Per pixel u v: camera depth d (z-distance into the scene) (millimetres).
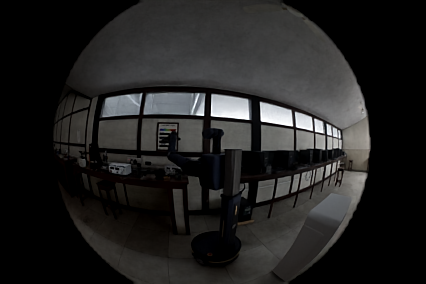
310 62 1085
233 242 964
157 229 1467
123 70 1343
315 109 2553
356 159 2293
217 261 781
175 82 1964
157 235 1310
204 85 2114
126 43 833
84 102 1561
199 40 1123
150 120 2009
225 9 605
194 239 1093
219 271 716
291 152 2104
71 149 1425
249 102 2455
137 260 614
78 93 1407
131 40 825
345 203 303
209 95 2198
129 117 1898
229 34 1017
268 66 1513
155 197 1971
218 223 1852
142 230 1320
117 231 1011
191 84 2065
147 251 879
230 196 904
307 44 748
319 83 1482
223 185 961
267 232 1414
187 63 1539
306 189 2811
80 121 1552
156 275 470
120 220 1342
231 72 1763
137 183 1350
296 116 3651
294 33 680
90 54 503
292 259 396
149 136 2007
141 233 1234
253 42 1099
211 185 927
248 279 496
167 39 1027
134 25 577
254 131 2371
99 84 1376
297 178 2705
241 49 1261
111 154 1826
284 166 2179
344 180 2206
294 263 331
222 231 904
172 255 944
